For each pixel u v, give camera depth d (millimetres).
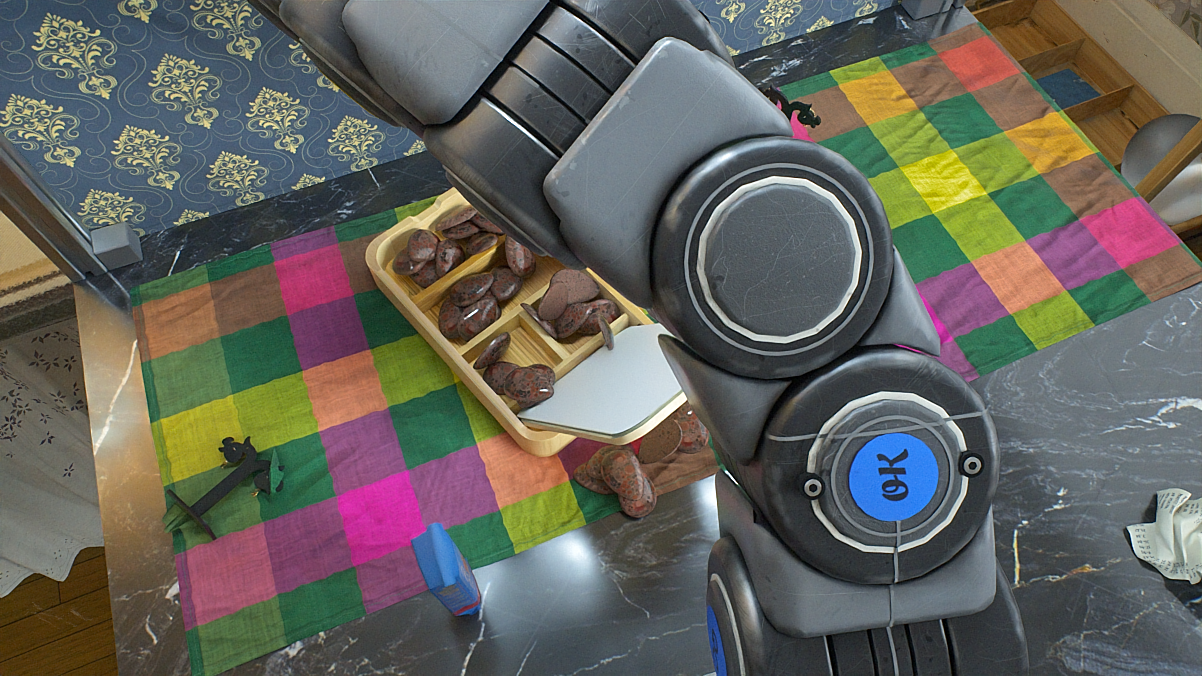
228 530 641
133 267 761
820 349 196
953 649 214
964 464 198
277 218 784
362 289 744
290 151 760
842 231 191
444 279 717
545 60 193
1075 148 801
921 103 837
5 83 613
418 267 722
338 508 648
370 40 203
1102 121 1897
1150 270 737
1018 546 626
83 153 683
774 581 209
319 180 802
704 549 628
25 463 1224
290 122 734
